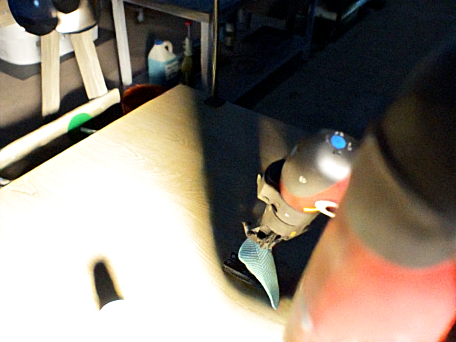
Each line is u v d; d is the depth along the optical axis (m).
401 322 0.224
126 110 2.230
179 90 1.660
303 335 0.313
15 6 1.403
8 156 1.629
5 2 1.483
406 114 0.192
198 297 0.940
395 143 0.196
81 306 0.911
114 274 0.978
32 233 1.064
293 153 0.594
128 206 1.152
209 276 0.985
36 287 0.943
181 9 2.146
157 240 1.063
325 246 0.274
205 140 1.406
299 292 0.330
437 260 0.187
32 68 3.241
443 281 0.195
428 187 0.179
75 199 1.164
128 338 0.691
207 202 1.177
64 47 3.436
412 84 0.197
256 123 1.499
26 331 0.862
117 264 1.001
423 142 0.180
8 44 3.177
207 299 0.937
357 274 0.234
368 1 4.352
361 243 0.222
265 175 0.665
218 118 1.514
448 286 0.195
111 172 1.259
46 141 1.753
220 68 2.957
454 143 0.168
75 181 1.222
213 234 1.086
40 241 1.045
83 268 0.988
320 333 0.288
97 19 1.656
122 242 1.053
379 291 0.223
